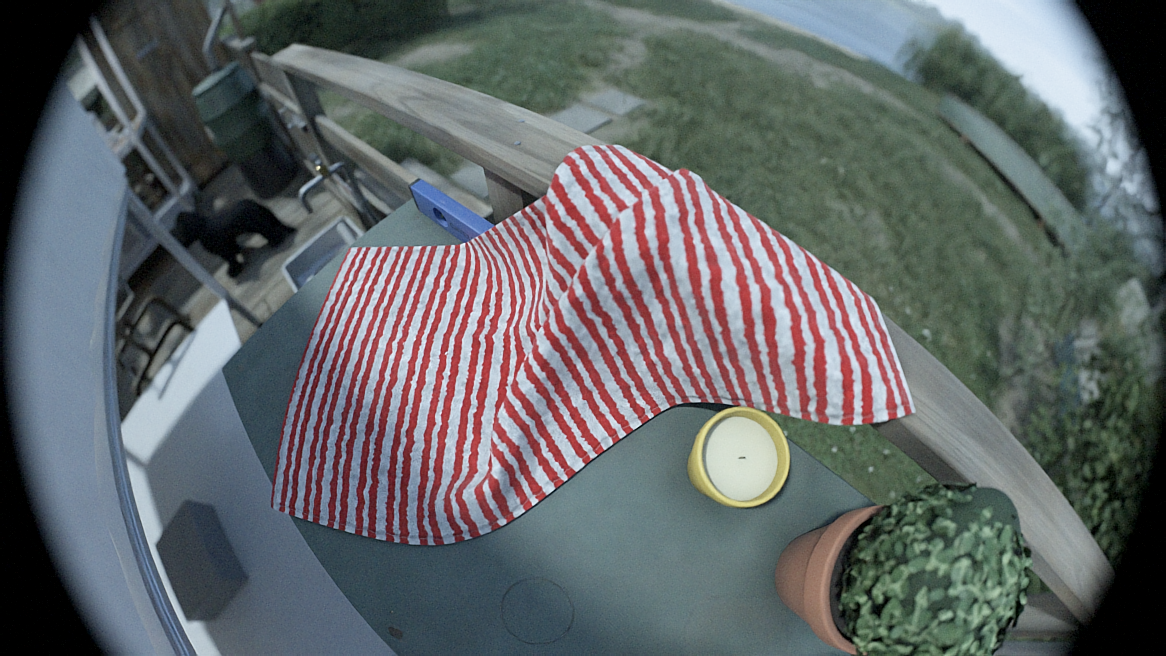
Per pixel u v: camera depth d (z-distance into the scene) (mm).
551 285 352
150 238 1239
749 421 317
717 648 259
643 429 373
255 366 385
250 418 349
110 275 338
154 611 124
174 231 1568
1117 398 609
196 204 1696
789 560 274
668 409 384
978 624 83
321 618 586
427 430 359
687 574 300
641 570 302
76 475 118
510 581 294
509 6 5141
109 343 281
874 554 168
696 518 328
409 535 304
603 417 372
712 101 3056
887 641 120
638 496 339
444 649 253
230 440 780
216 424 797
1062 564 120
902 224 2370
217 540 588
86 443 151
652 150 2514
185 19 921
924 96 5066
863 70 4902
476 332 415
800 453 359
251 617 538
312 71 533
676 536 319
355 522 304
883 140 3151
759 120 2964
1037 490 168
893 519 170
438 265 465
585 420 369
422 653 248
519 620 275
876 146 3081
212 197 1715
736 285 263
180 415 789
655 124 2884
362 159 796
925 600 110
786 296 258
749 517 326
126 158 1078
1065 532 136
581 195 306
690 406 386
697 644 263
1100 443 642
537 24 4300
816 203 2436
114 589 91
